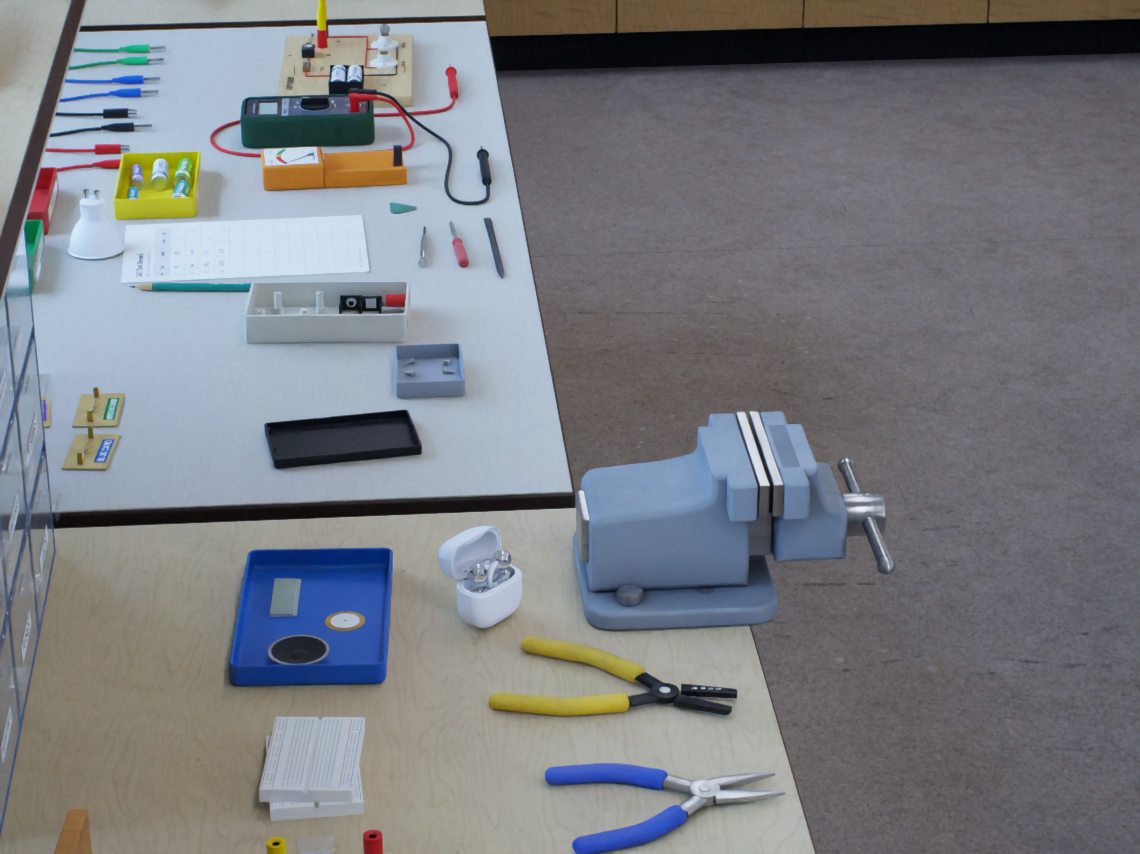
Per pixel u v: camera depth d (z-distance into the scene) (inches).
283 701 67.24
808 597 145.07
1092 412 166.29
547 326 178.79
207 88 111.56
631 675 67.80
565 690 67.68
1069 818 125.71
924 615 143.24
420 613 71.28
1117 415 165.88
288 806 62.35
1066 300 182.56
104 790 63.60
